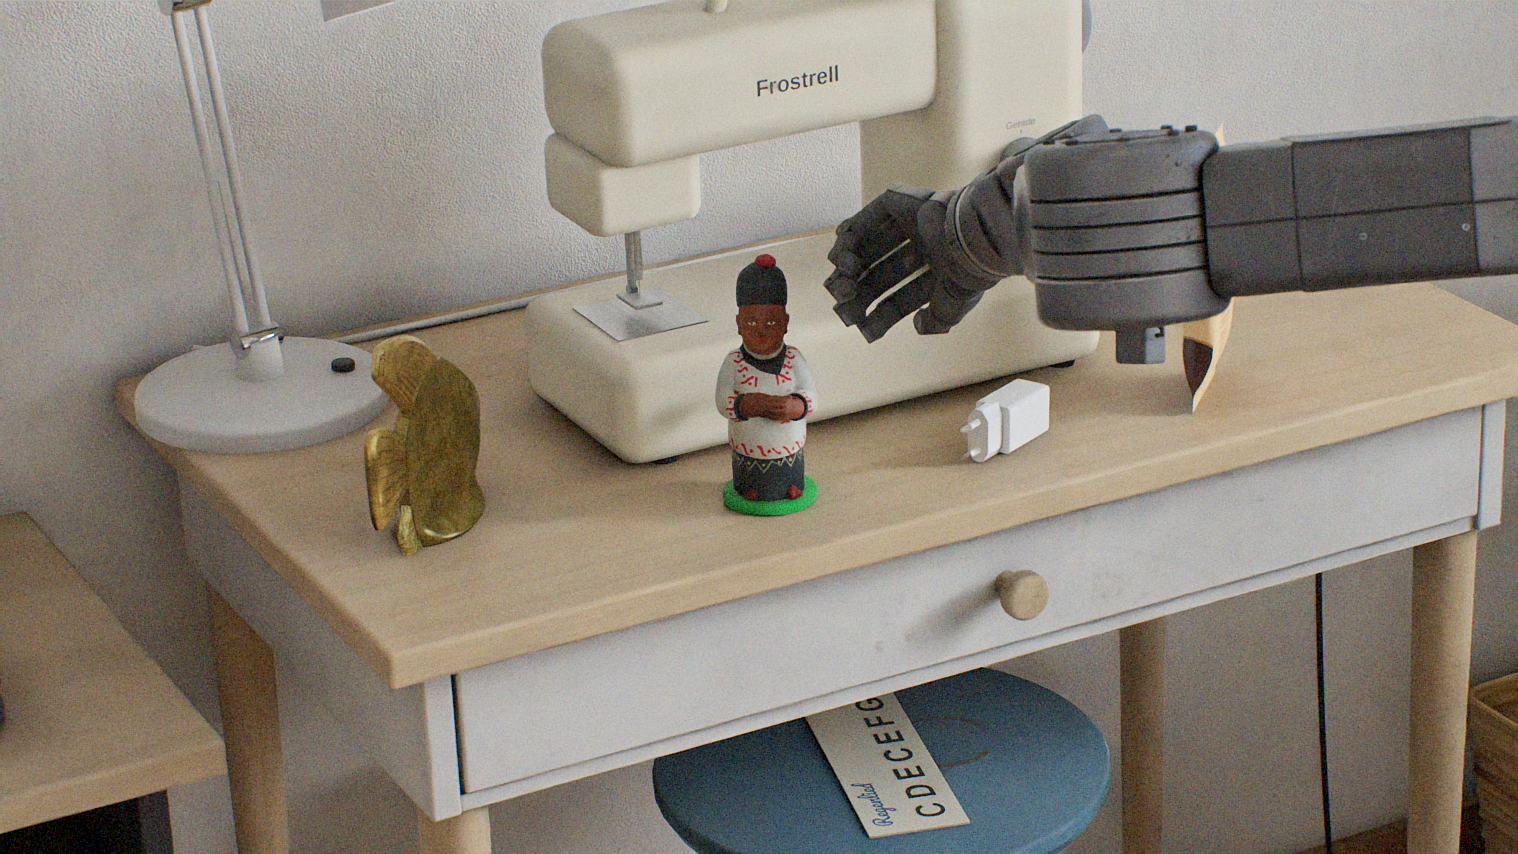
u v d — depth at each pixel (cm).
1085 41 243.6
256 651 254.8
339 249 257.9
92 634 232.9
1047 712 261.3
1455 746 259.3
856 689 231.8
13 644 232.0
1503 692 320.3
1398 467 246.2
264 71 250.7
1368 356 246.8
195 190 251.3
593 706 221.9
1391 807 325.0
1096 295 174.7
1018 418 233.3
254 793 258.9
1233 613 308.6
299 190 254.9
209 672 264.3
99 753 217.9
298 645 236.1
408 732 219.9
